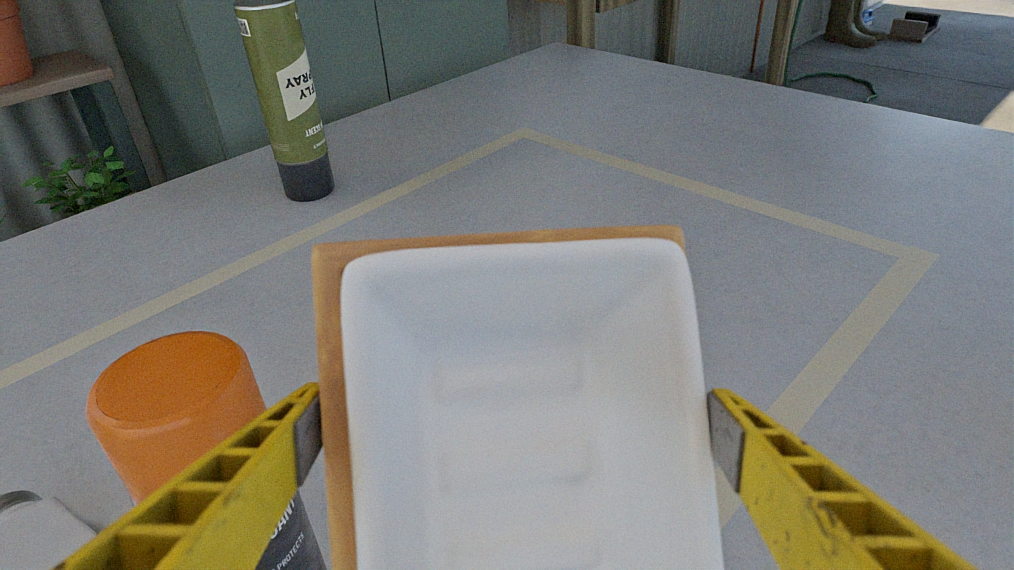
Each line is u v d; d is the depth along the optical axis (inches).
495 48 60.51
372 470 5.64
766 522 5.10
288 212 31.78
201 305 25.77
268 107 29.80
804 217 28.85
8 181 51.93
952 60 135.45
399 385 6.33
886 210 29.00
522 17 84.63
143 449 9.78
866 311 23.32
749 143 35.56
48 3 49.24
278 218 31.34
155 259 28.82
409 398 6.56
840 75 130.34
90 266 28.63
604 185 32.38
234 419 10.48
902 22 148.41
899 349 21.62
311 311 25.06
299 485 5.73
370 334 5.82
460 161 35.56
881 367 20.98
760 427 5.82
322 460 19.06
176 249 29.44
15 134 50.72
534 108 41.58
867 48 144.90
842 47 146.40
